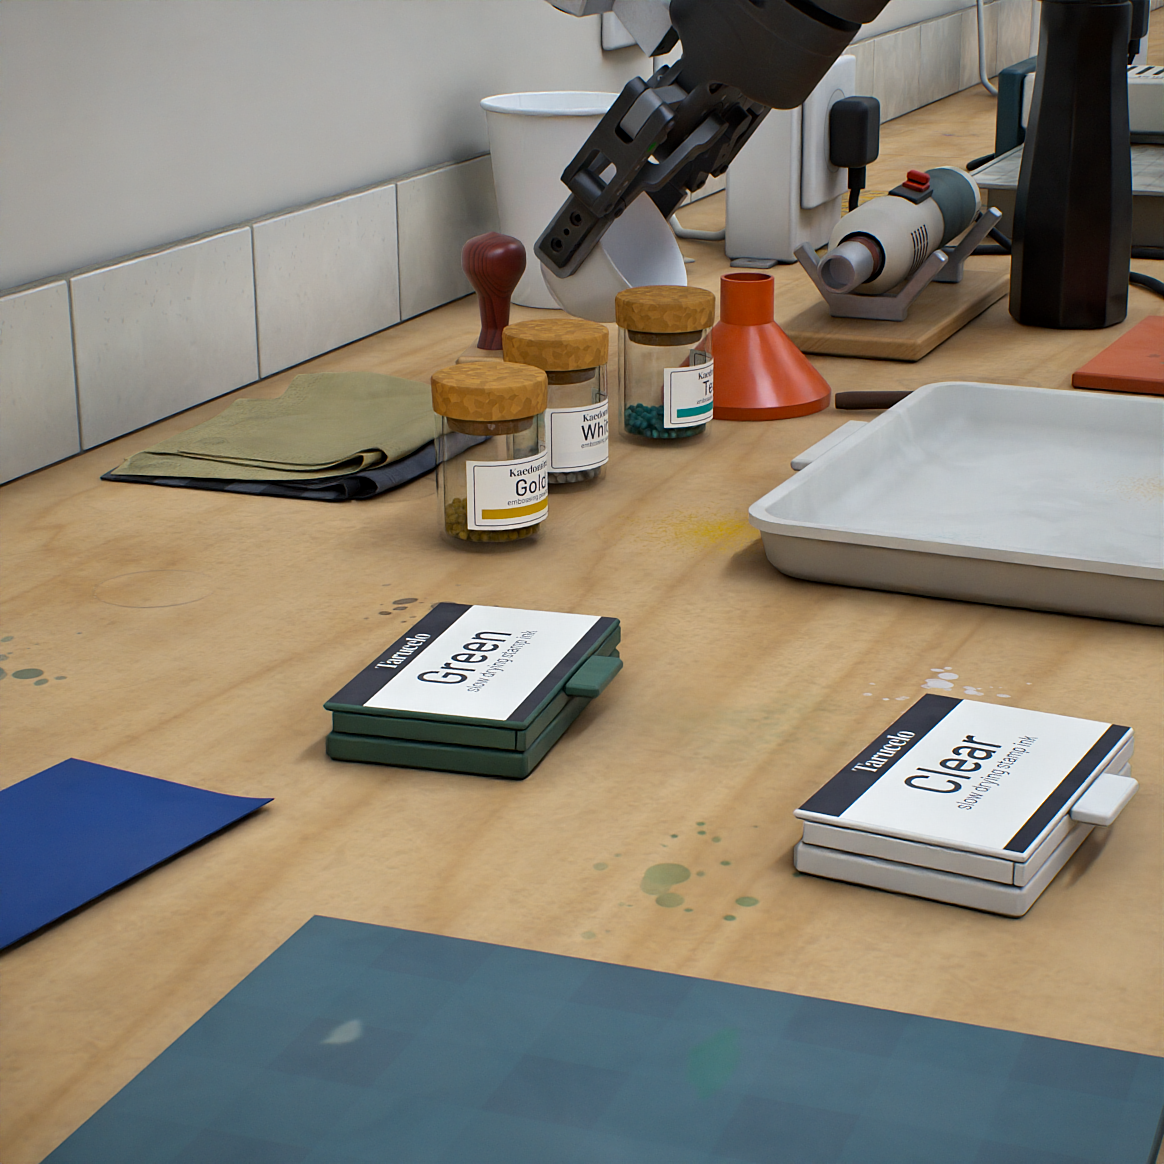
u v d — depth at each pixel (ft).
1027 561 2.653
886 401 3.584
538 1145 1.601
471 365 2.967
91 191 3.390
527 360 3.133
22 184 3.242
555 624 2.486
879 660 2.551
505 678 2.331
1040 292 4.174
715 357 3.609
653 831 2.124
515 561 2.900
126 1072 1.727
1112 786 2.068
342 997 1.803
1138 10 7.378
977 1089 1.668
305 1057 1.717
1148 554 2.866
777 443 3.439
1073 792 2.052
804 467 3.040
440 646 2.422
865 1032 1.746
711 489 3.206
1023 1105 1.648
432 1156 1.590
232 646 2.608
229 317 3.717
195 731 2.366
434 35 4.315
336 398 3.531
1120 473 3.219
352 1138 1.612
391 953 1.871
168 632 2.655
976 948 1.903
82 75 3.342
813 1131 1.616
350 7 4.020
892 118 7.047
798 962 1.881
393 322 4.229
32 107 3.245
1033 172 4.138
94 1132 1.624
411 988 1.815
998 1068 1.696
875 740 2.169
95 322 3.386
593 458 3.185
